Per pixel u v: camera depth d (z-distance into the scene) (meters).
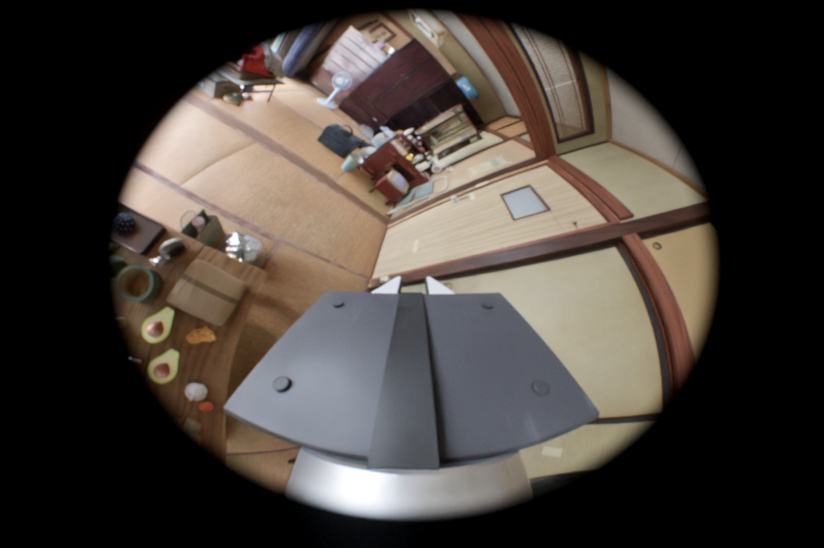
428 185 1.724
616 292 0.361
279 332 0.755
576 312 0.446
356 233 1.488
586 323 0.399
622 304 0.327
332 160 1.415
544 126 0.590
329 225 1.267
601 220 0.467
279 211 0.931
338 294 0.090
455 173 1.580
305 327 0.059
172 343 0.112
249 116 0.630
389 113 1.785
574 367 0.345
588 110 0.369
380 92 1.411
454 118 1.211
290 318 0.842
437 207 1.417
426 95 1.449
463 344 0.054
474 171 1.354
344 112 1.720
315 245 1.129
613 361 0.260
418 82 1.242
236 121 0.551
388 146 1.400
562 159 0.707
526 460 0.186
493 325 0.064
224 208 0.612
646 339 0.209
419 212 1.551
